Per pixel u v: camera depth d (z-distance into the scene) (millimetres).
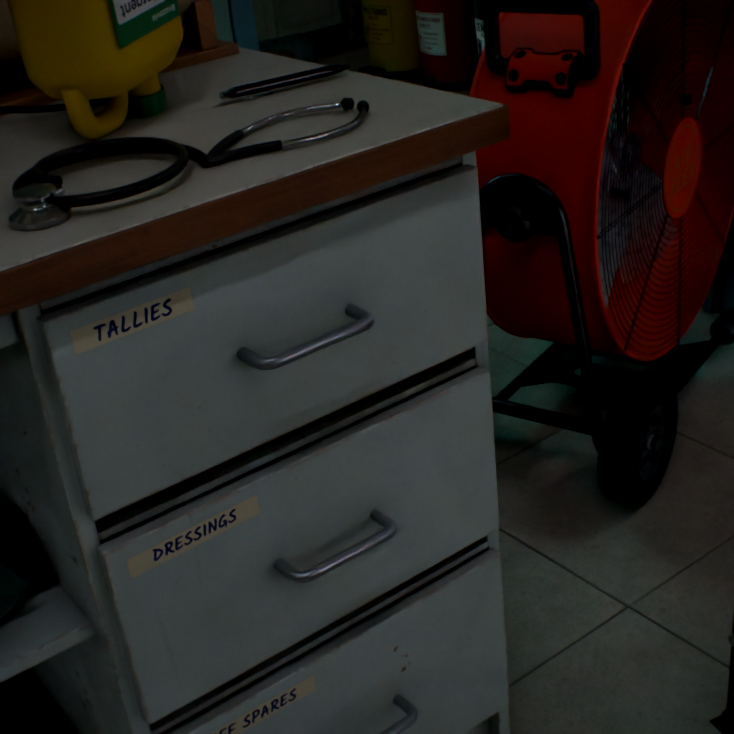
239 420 985
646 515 1805
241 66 1270
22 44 1015
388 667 1206
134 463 935
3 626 1008
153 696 1025
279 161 948
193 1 1288
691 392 2121
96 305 869
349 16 4890
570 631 1590
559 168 1674
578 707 1462
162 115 1119
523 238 1702
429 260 1057
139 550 965
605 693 1478
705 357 2114
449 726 1303
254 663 1087
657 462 1835
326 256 985
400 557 1162
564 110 1666
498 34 1696
